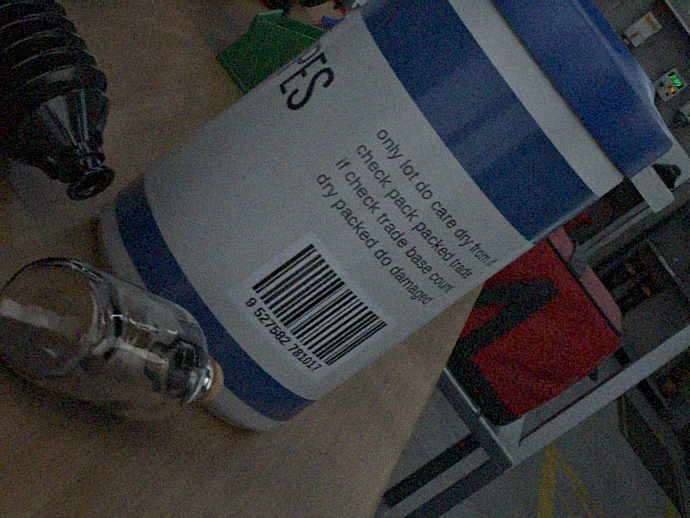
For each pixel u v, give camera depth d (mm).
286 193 591
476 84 575
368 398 838
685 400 10714
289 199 590
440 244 594
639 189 10300
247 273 595
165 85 889
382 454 794
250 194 595
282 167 593
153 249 605
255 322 599
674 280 10636
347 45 602
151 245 606
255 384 612
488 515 4959
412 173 582
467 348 3263
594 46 568
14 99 580
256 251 593
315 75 602
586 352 3240
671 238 10960
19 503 445
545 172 586
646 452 9027
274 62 1048
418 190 584
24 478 457
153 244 606
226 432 624
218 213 598
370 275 595
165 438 567
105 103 596
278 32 1045
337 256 591
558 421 3464
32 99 583
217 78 1015
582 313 3234
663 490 8678
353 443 763
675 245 10961
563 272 3225
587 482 6826
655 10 10799
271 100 609
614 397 3441
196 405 614
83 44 607
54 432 493
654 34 10818
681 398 10716
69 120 583
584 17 569
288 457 668
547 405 7190
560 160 585
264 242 593
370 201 585
